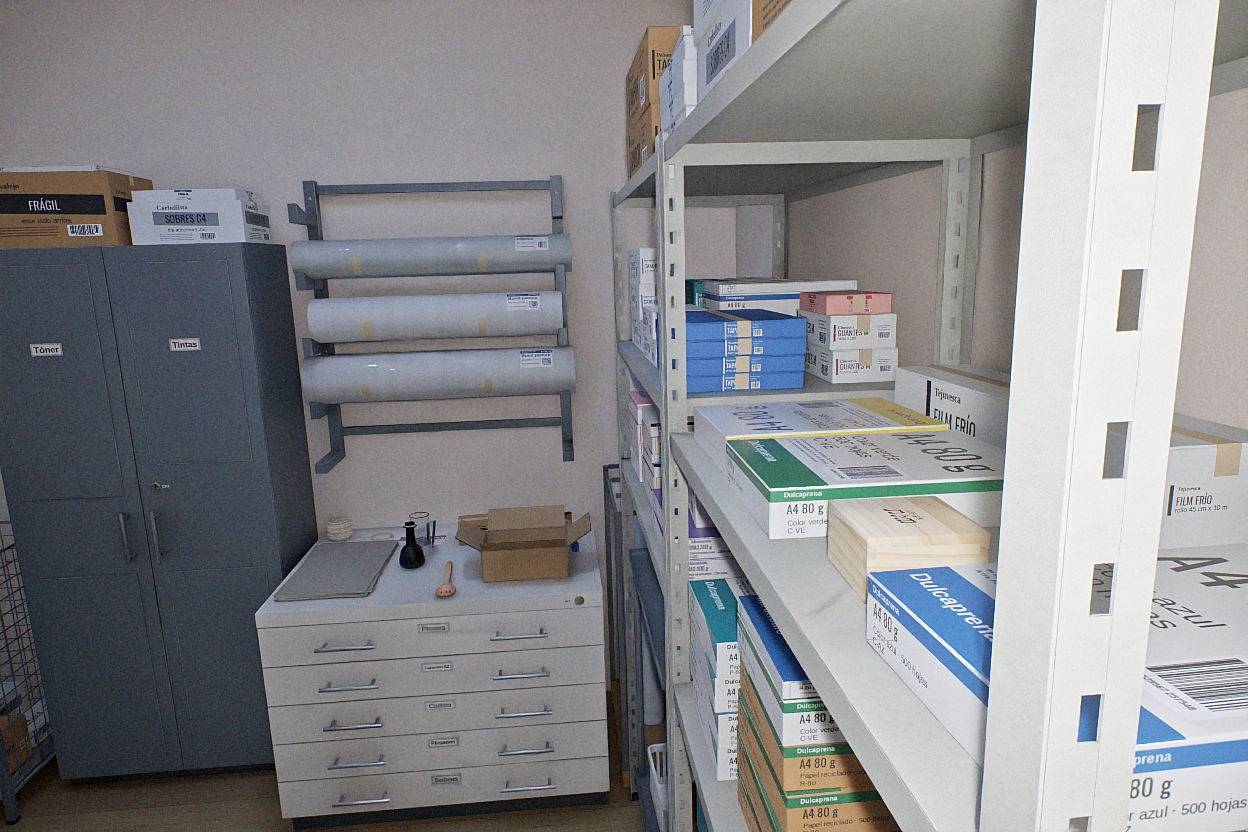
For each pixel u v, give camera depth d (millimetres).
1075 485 263
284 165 2681
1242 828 374
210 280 2352
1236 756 365
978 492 786
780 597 648
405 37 2636
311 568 2525
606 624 3116
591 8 2668
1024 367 283
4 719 2612
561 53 2688
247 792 2622
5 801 2485
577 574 2453
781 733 820
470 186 2718
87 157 2623
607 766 2433
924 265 1416
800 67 725
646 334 1817
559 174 2765
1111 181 244
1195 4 236
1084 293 250
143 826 2475
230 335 2388
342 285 2775
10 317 2324
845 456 880
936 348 1312
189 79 2604
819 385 1385
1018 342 286
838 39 634
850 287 1676
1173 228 249
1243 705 385
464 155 2725
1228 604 492
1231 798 370
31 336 2339
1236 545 587
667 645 1380
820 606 629
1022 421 286
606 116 2741
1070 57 250
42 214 2335
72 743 2600
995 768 315
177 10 2561
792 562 721
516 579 2417
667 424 1246
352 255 2565
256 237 2521
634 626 2325
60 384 2373
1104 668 279
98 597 2511
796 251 2159
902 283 1509
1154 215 247
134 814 2532
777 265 2262
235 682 2607
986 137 1179
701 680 1196
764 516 794
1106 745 285
